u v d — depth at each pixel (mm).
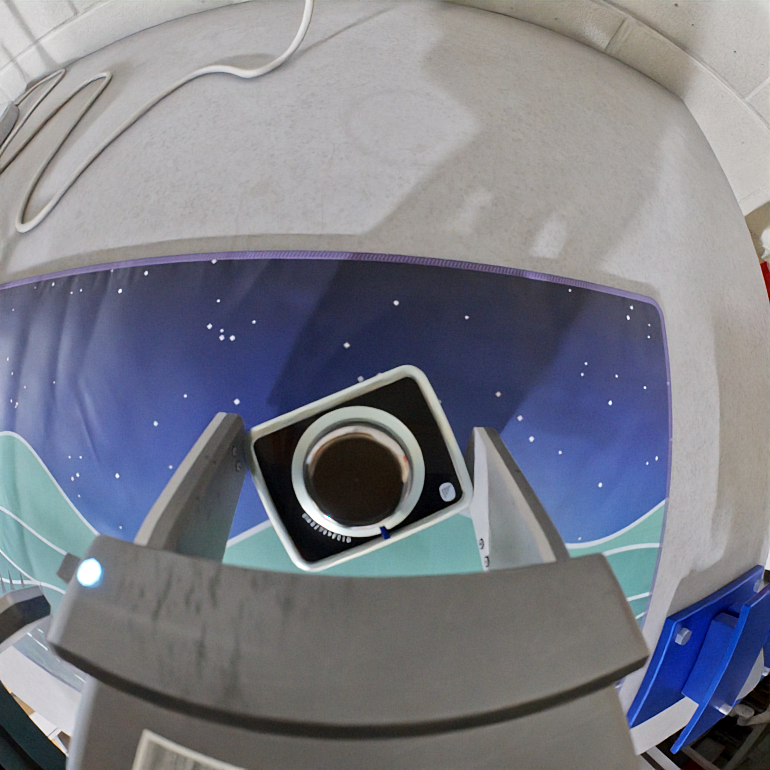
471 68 158
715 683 65
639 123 170
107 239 124
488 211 140
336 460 88
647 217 152
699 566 127
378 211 135
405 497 89
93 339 115
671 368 139
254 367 120
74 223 123
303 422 102
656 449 129
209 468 76
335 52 152
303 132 139
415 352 125
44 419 107
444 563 116
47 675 80
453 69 156
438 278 130
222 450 84
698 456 135
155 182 130
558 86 165
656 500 126
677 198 160
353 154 139
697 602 121
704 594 124
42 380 109
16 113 123
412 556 115
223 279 123
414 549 116
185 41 150
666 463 129
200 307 121
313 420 102
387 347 125
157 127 135
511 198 142
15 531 95
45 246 120
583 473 125
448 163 142
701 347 144
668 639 111
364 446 89
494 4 175
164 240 126
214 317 121
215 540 74
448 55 159
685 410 137
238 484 95
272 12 160
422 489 102
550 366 129
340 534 98
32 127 130
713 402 140
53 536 99
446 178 141
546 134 153
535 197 144
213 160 133
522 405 126
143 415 113
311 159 137
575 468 125
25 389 107
